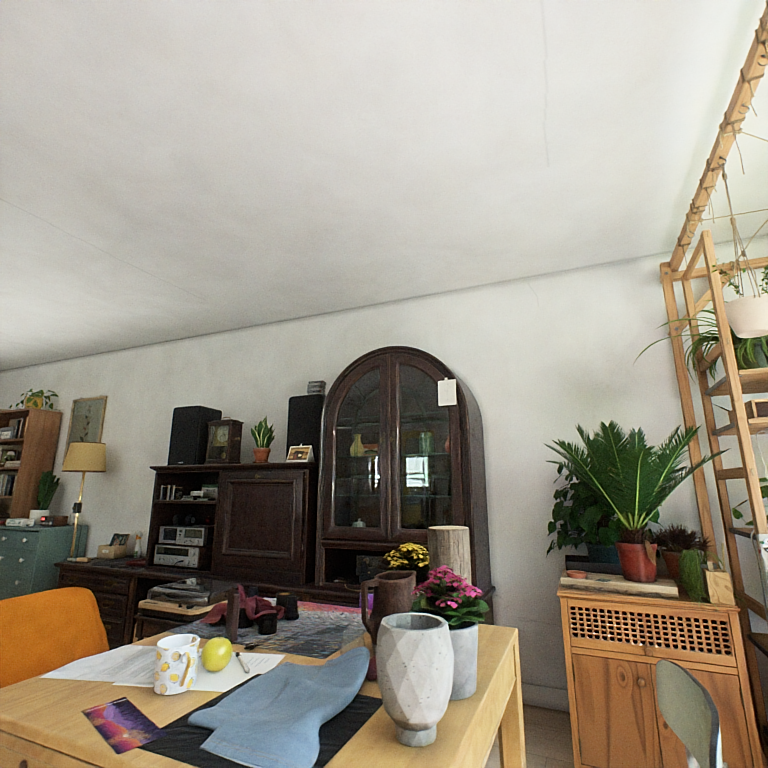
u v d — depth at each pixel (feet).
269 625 4.029
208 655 3.178
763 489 6.534
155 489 10.813
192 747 2.278
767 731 6.085
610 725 5.792
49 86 5.034
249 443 11.720
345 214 7.392
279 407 11.574
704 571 5.819
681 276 7.933
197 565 9.962
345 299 10.728
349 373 9.383
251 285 9.985
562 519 7.587
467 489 7.868
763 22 3.894
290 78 4.936
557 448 8.671
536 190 6.795
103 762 2.237
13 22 4.341
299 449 9.418
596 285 9.021
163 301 10.842
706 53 4.652
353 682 2.844
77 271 9.338
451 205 7.156
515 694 3.940
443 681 2.311
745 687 5.348
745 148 5.955
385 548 8.210
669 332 8.052
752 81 4.385
